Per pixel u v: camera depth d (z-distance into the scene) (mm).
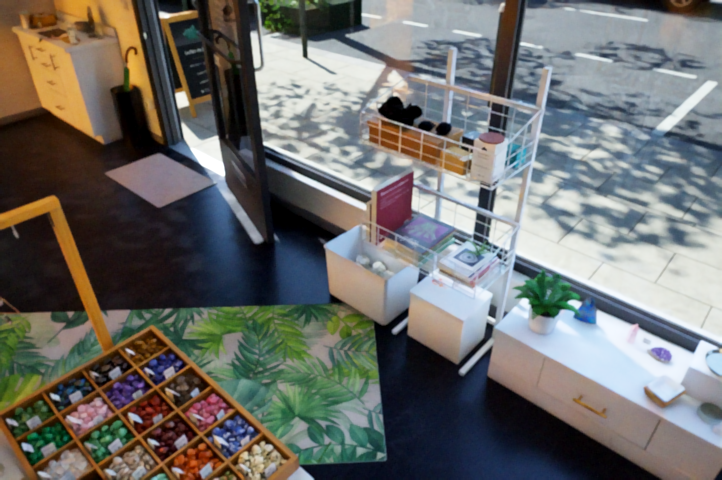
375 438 2128
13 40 4797
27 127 4926
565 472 2000
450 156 1889
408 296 2726
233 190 3762
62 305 2813
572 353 2097
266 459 1177
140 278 3007
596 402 2030
